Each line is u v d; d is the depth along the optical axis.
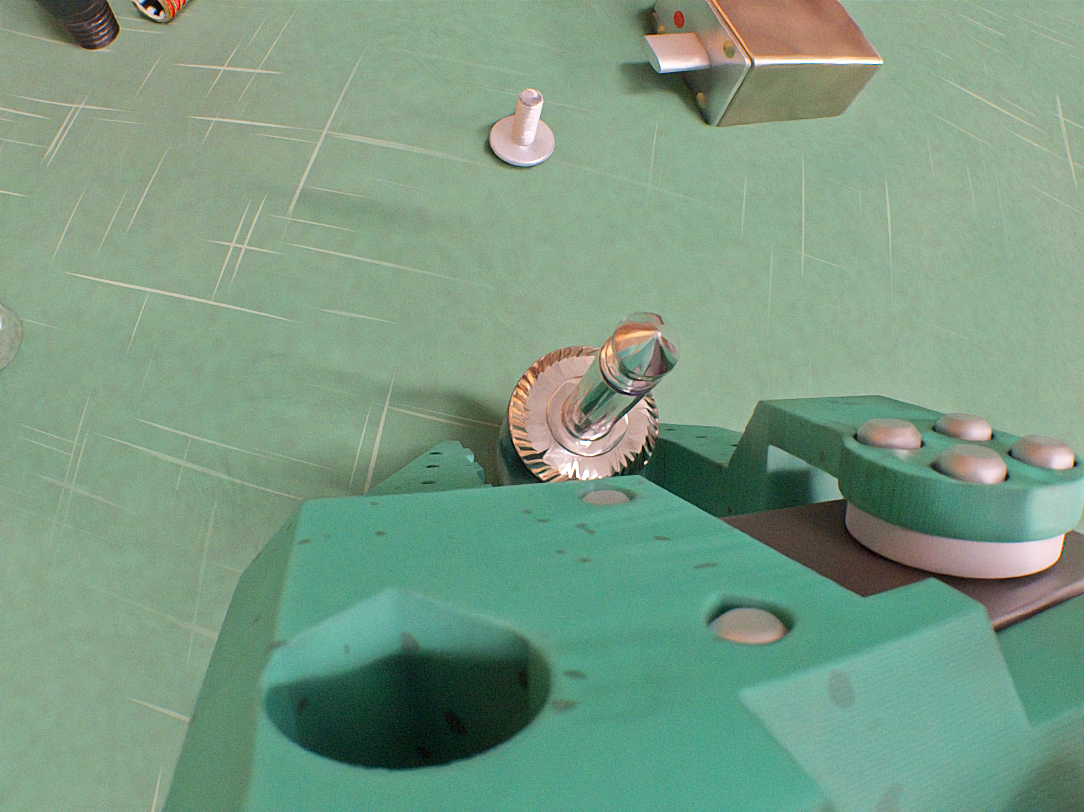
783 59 0.144
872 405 0.065
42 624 0.113
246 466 0.130
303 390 0.136
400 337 0.142
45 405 0.125
